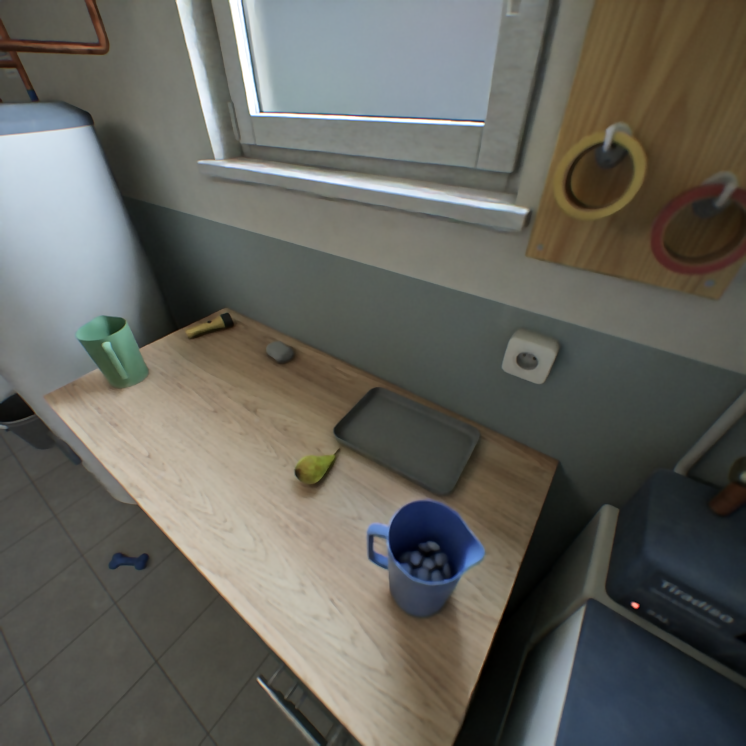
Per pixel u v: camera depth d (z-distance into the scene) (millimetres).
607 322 560
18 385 1092
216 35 801
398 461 755
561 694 466
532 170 511
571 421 695
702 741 409
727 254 375
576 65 425
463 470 711
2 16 1162
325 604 547
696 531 474
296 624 526
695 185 406
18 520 1554
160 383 958
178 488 706
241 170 815
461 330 736
